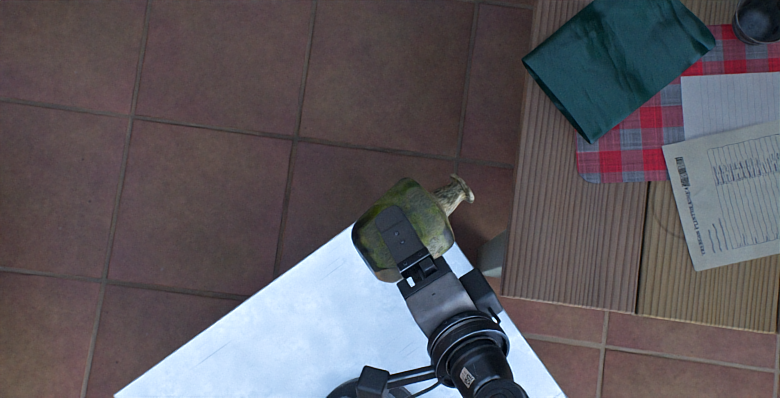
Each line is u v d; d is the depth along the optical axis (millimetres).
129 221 1838
